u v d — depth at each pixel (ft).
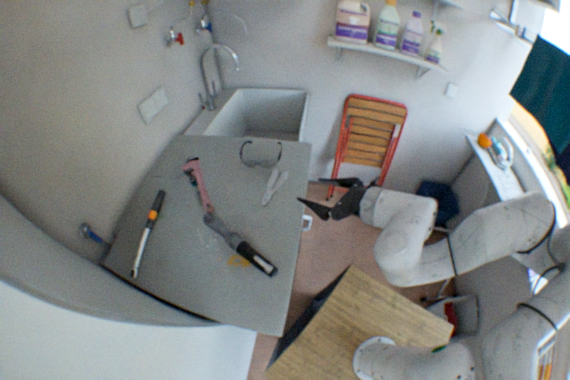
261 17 2.514
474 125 2.936
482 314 2.113
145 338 0.504
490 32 1.324
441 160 4.005
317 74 3.244
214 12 2.458
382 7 1.958
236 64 2.460
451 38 1.869
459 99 2.680
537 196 0.369
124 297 0.776
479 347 1.702
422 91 2.898
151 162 2.240
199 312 1.246
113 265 1.417
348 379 0.989
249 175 2.097
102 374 0.239
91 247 1.335
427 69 2.526
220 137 2.541
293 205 1.850
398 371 0.590
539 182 1.351
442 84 2.618
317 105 3.781
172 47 2.032
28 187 0.627
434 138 3.607
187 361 0.783
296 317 3.513
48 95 0.668
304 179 2.042
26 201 0.607
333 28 2.487
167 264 1.481
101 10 0.781
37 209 0.722
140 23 1.308
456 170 4.078
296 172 2.105
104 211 1.534
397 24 1.878
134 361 0.405
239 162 2.225
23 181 0.572
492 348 0.277
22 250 0.227
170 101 2.364
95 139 1.318
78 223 1.187
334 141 4.427
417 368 0.468
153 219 1.709
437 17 1.703
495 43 1.413
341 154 4.276
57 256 0.554
